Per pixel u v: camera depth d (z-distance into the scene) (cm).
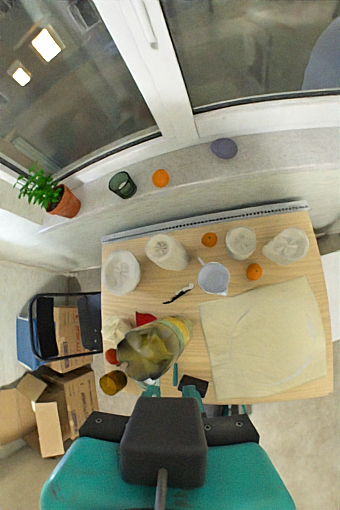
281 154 35.9
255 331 41.0
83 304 100.1
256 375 36.9
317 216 67.8
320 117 28.3
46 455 61.6
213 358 44.2
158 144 45.3
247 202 57.9
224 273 48.7
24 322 96.8
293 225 45.5
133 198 48.7
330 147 30.9
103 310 61.6
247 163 38.8
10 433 66.0
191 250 55.6
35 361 85.8
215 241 49.9
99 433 5.5
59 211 48.8
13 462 55.6
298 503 47.0
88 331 94.0
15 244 83.1
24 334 94.3
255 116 32.5
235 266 49.5
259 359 38.3
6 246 84.7
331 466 49.6
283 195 52.1
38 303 78.3
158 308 54.5
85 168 54.4
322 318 35.9
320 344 32.8
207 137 42.8
